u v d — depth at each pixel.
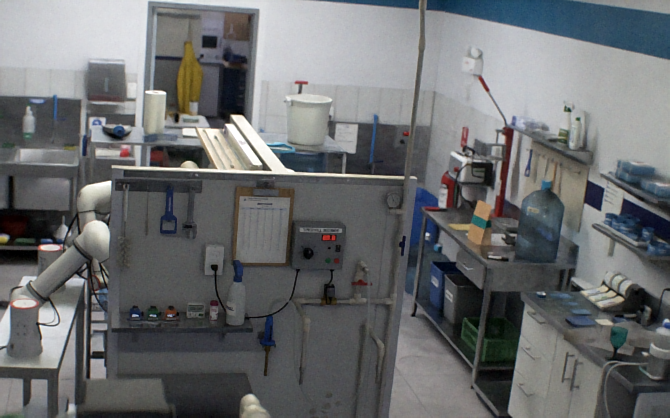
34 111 7.620
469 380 6.055
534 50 6.467
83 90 7.686
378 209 3.818
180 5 7.670
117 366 3.754
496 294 6.990
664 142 4.938
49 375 3.756
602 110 5.568
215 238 3.698
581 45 5.827
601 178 5.565
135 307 3.605
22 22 7.428
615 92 5.428
